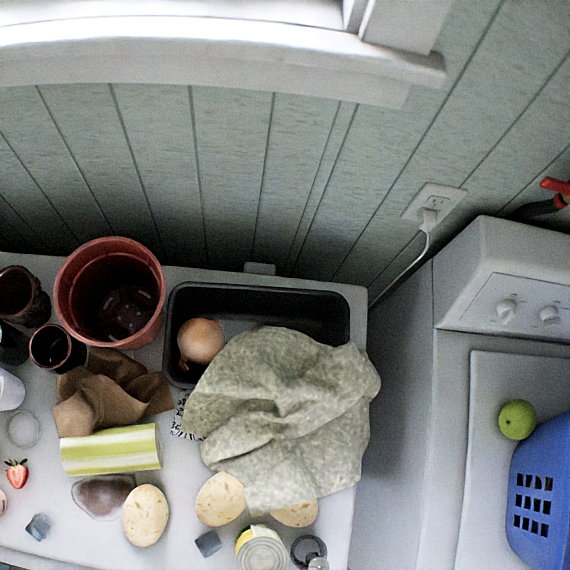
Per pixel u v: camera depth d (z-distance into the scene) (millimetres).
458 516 676
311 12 384
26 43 380
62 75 456
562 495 476
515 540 598
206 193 734
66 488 734
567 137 442
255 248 936
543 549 494
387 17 337
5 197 800
